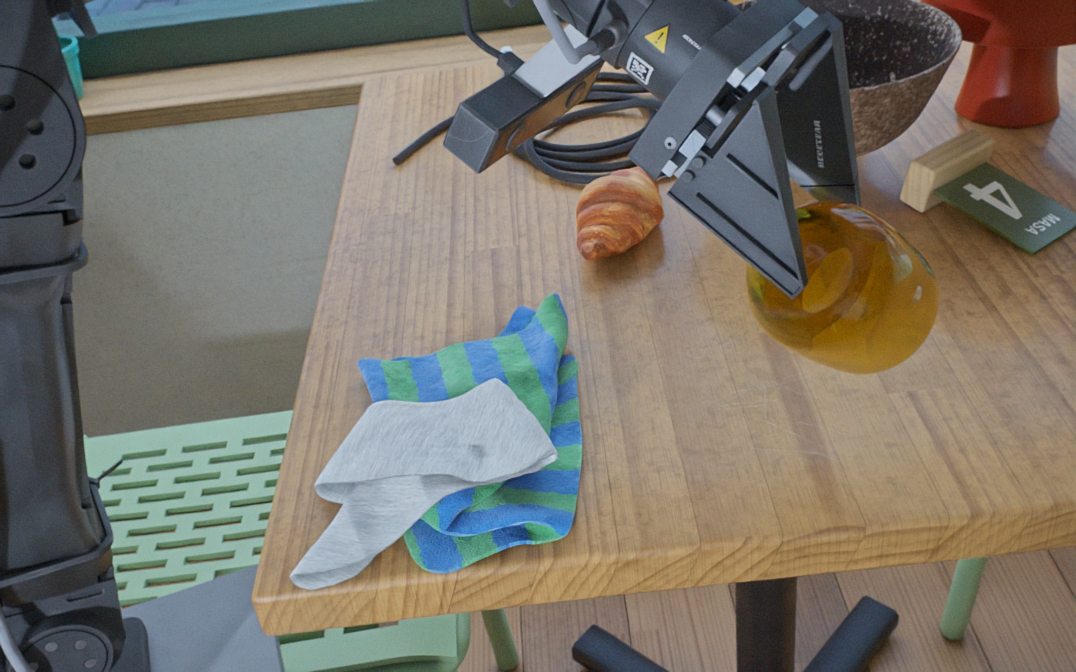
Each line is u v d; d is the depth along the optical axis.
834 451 0.603
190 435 1.174
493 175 0.924
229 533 1.051
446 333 0.739
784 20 0.531
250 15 1.475
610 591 0.573
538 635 1.470
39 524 0.503
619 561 0.561
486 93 0.564
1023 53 0.857
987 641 1.386
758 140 0.496
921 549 0.565
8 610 0.514
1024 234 0.747
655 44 0.518
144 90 1.455
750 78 0.523
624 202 0.788
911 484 0.577
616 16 0.519
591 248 0.763
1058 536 0.564
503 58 0.614
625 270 0.779
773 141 0.485
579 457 0.616
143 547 1.047
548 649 1.449
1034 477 0.571
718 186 0.517
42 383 0.473
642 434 0.632
